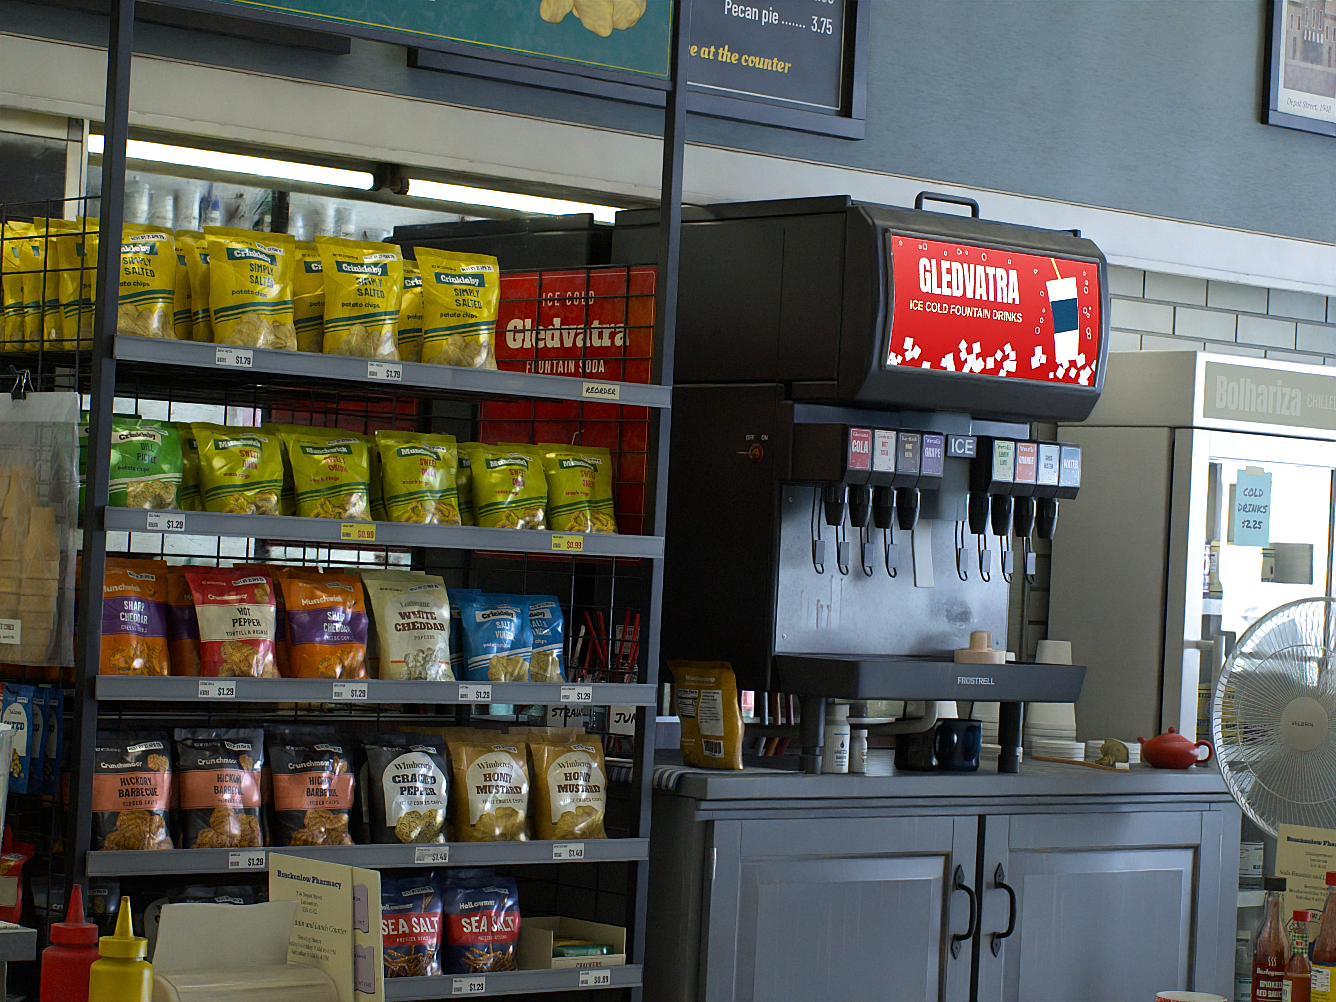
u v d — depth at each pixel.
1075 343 5.790
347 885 3.383
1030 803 5.904
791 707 6.132
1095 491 6.670
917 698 5.583
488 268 5.181
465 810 5.164
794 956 5.522
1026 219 6.336
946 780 5.733
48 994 3.287
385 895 5.097
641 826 5.353
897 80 6.103
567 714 5.746
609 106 5.654
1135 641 6.574
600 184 5.636
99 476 4.682
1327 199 6.933
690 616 5.771
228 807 4.867
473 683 5.106
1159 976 6.128
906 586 5.828
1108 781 6.007
